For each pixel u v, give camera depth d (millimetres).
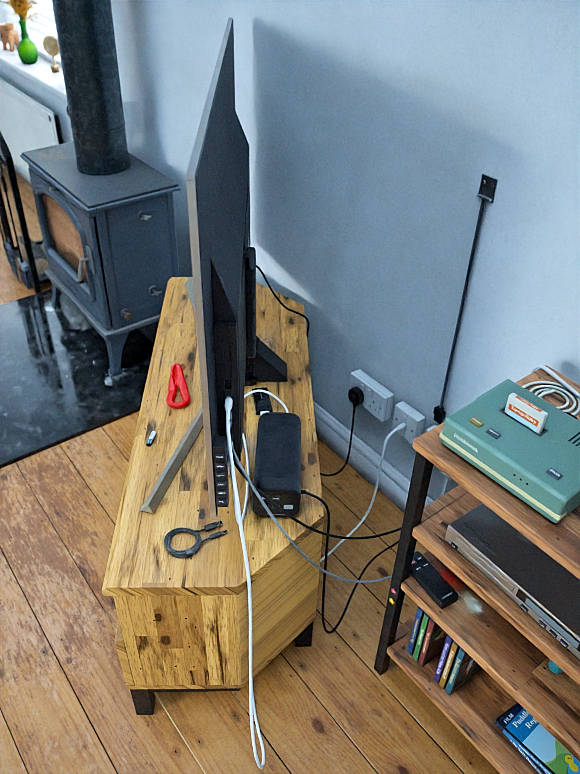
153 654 1362
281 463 1357
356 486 2110
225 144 1426
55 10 2010
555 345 1380
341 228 1808
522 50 1201
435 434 1173
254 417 1601
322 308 2015
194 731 1500
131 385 2460
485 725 1393
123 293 2366
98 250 2239
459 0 1267
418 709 1550
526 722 1370
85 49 2053
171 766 1438
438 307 1618
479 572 1197
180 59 2158
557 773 1289
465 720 1401
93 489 2076
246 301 1531
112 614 1733
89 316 2489
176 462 1452
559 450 1055
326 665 1634
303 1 1609
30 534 1932
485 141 1339
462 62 1314
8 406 2352
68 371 2519
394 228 1642
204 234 957
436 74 1375
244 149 1703
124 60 2478
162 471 1455
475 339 1557
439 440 1161
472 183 1403
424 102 1427
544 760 1309
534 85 1208
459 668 1374
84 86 2119
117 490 2076
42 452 2200
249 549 1295
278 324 1922
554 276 1322
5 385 2445
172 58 2196
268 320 1938
